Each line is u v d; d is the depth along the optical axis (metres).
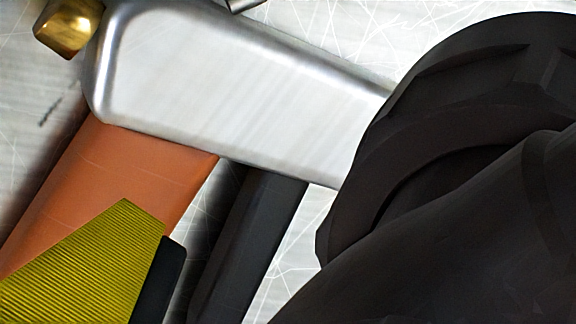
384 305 0.093
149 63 0.274
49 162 0.297
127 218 0.086
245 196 0.295
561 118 0.119
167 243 0.088
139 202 0.282
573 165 0.091
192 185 0.284
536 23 0.137
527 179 0.093
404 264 0.096
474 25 0.142
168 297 0.083
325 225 0.129
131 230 0.085
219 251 0.298
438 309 0.091
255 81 0.279
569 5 0.314
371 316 0.093
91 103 0.276
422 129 0.123
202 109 0.278
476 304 0.090
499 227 0.092
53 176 0.287
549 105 0.120
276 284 0.314
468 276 0.092
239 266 0.293
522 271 0.090
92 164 0.279
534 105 0.120
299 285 0.315
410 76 0.137
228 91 0.279
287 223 0.294
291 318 0.101
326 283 0.101
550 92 0.121
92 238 0.082
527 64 0.125
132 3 0.272
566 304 0.088
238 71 0.278
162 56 0.274
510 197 0.092
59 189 0.281
